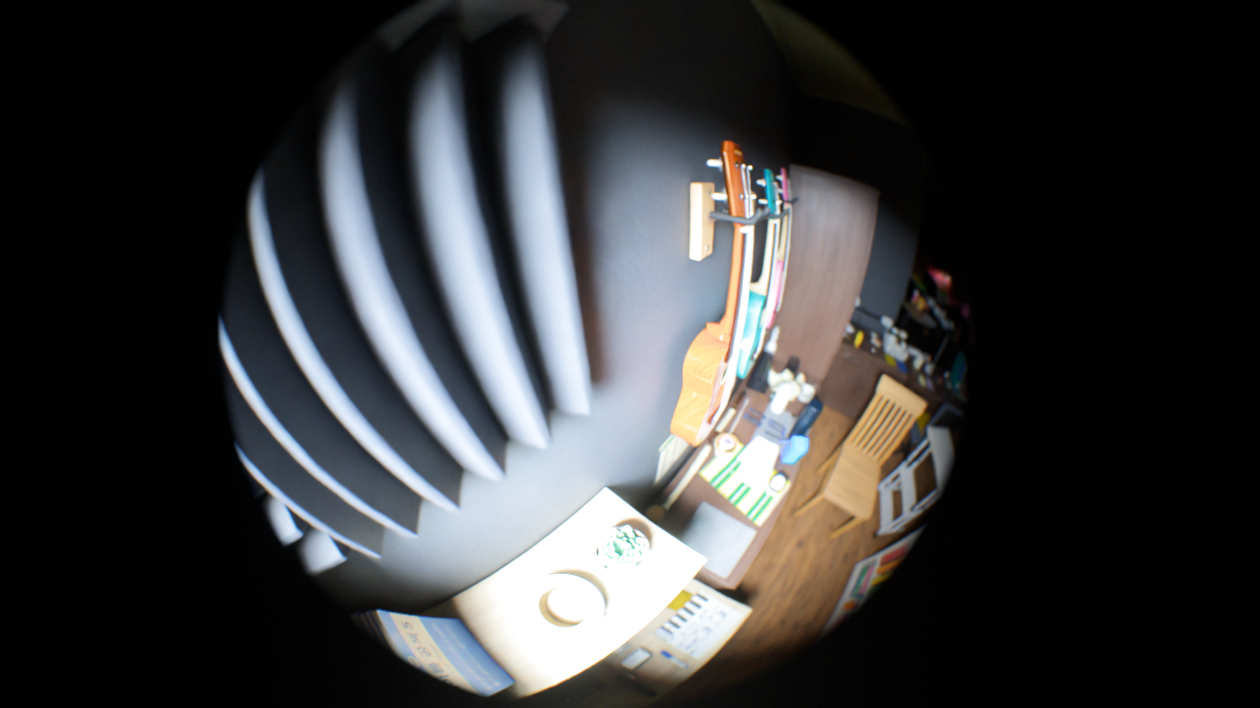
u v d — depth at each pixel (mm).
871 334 1488
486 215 122
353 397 87
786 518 1172
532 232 143
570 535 366
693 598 536
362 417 90
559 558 329
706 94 252
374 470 116
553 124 148
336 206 61
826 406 1837
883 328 1416
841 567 638
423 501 174
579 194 191
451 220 103
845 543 778
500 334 138
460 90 71
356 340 97
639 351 345
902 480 670
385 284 85
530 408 175
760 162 500
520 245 149
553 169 122
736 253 303
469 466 175
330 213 63
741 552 579
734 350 398
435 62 53
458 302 131
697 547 640
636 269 278
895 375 1120
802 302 1077
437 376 120
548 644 185
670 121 227
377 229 77
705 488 829
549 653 169
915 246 864
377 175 70
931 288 1525
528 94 94
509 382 161
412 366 107
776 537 1085
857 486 823
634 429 433
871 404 930
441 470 151
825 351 1060
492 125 106
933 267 1793
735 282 322
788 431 941
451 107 71
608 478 444
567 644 187
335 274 82
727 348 374
